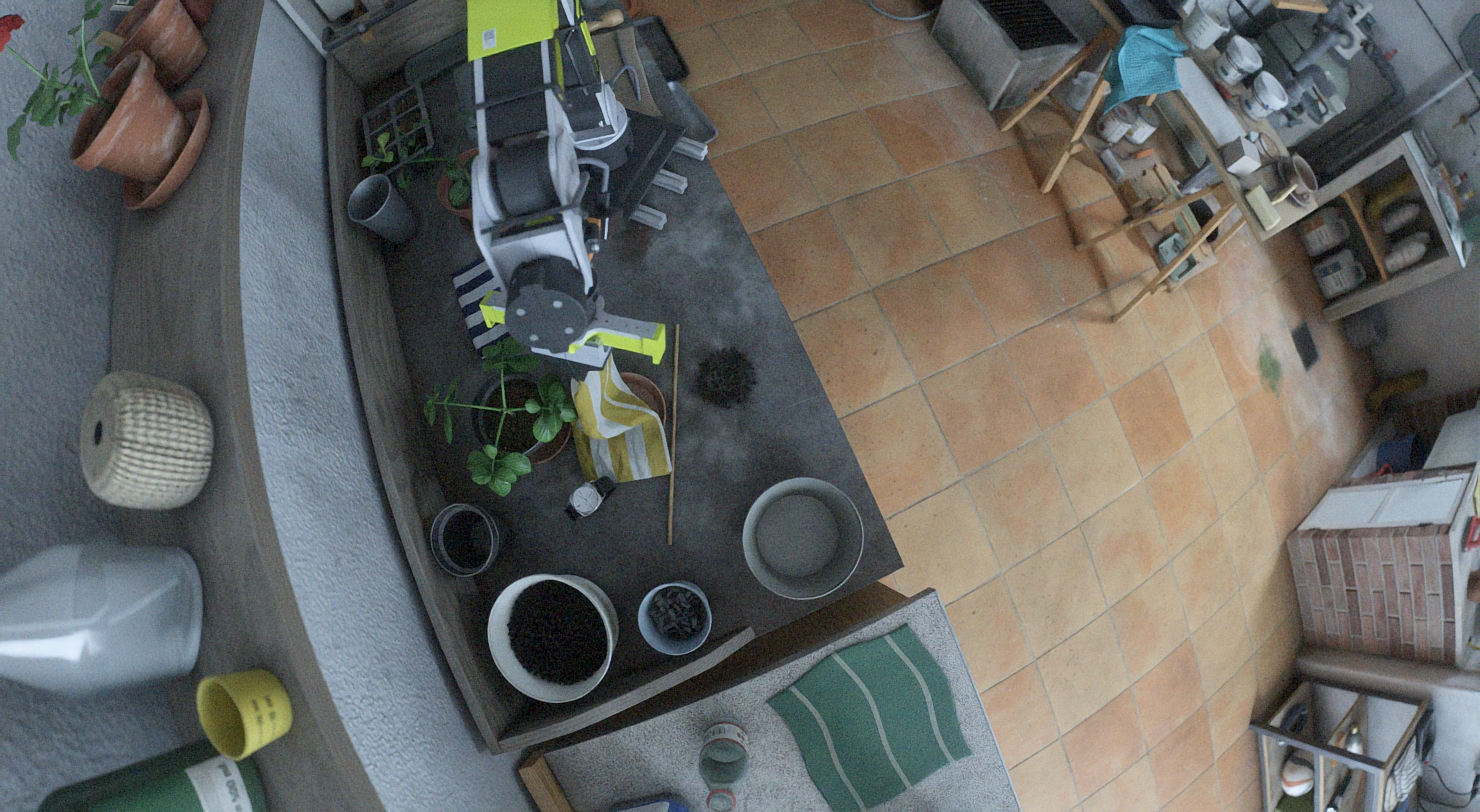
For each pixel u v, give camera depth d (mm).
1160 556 1543
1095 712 1461
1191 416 1622
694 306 778
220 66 287
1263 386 1640
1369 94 1134
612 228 499
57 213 193
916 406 1628
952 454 1606
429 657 577
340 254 665
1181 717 1439
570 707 622
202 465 218
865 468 1599
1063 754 1438
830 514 727
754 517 690
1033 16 1565
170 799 132
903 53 1857
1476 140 650
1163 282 1403
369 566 544
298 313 560
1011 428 1617
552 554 722
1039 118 1815
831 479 739
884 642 661
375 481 627
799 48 1854
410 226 779
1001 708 1474
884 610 699
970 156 1777
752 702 653
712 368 758
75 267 216
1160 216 1364
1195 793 1377
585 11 881
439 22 812
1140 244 1730
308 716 210
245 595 220
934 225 1728
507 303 369
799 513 727
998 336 1664
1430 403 1290
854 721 645
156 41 227
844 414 1625
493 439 671
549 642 649
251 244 486
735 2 1901
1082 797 1406
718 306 777
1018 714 1469
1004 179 1762
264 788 200
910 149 1776
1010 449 1606
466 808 481
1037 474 1593
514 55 343
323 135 728
